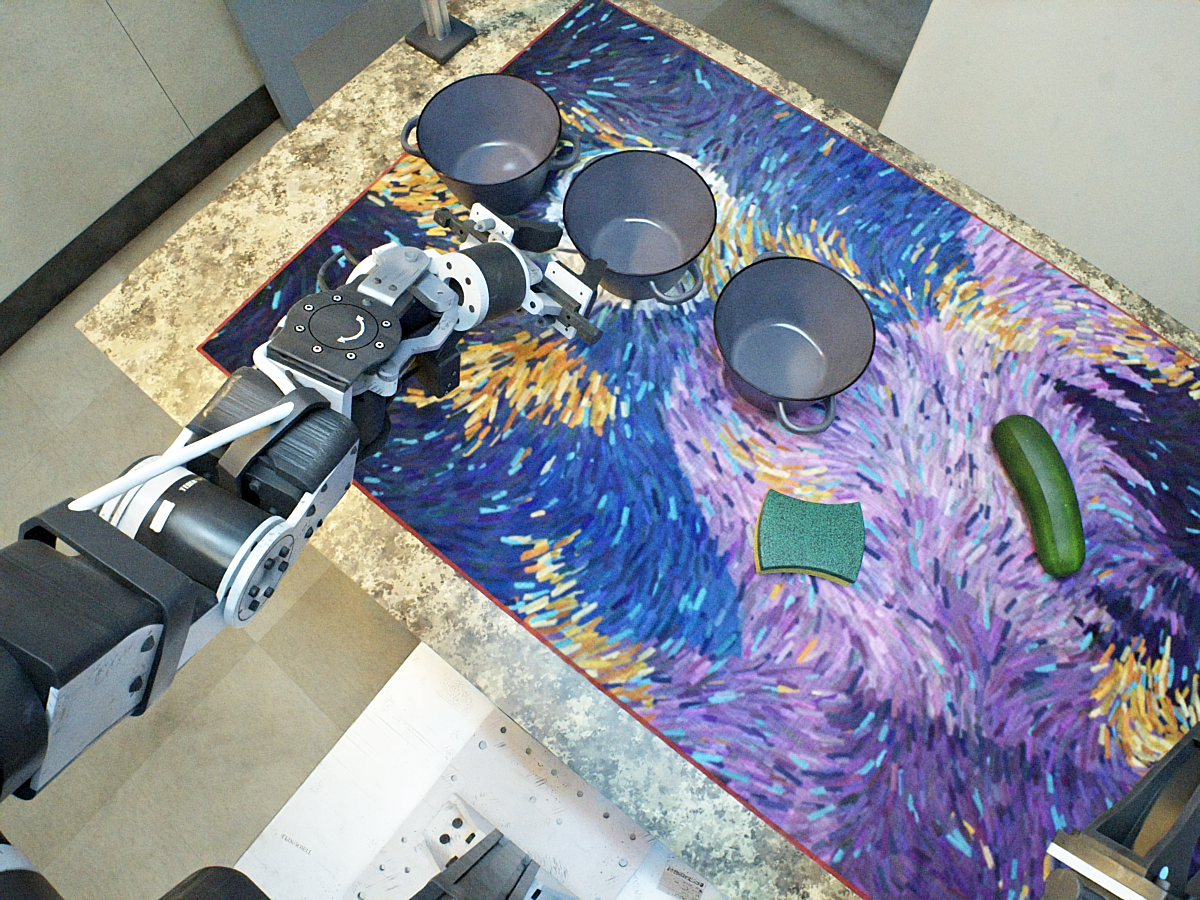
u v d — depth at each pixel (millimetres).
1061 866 592
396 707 859
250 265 787
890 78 1787
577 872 792
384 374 459
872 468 710
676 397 734
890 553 683
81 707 269
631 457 714
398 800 825
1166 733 627
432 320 539
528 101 783
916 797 613
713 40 893
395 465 712
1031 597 668
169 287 779
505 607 668
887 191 817
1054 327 761
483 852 672
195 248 795
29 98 1271
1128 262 938
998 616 663
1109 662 648
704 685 645
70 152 1398
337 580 1382
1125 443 718
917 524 692
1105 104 811
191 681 1320
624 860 805
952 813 608
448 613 667
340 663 1333
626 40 891
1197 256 863
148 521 362
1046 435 673
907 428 723
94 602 281
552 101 757
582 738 632
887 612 665
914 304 769
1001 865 594
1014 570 677
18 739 236
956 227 802
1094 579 673
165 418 1490
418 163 829
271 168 830
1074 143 873
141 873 1211
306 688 1318
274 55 1452
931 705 638
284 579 1383
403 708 859
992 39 848
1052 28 789
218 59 1527
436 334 492
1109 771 617
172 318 767
